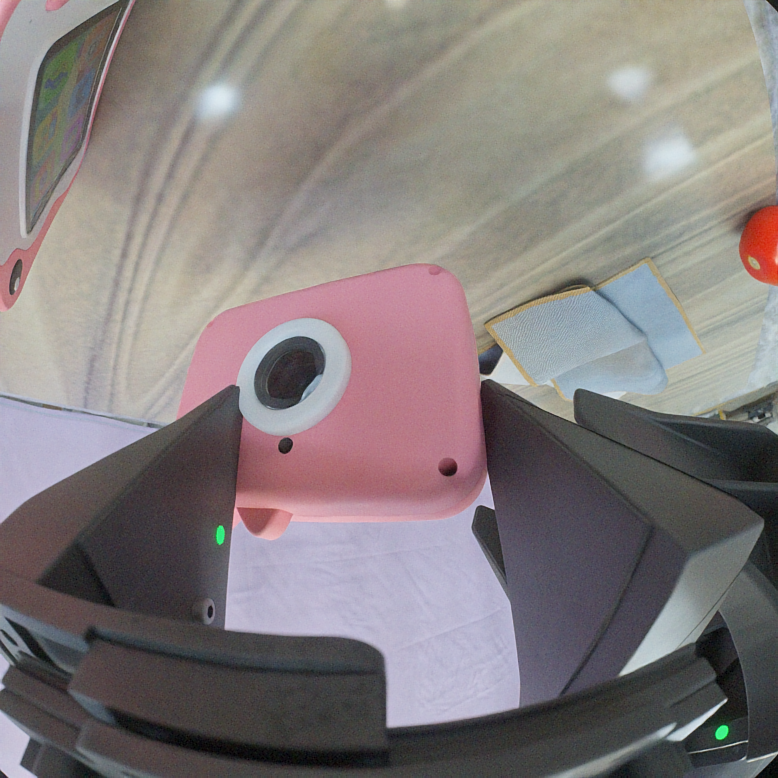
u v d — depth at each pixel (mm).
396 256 181
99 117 84
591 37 74
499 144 121
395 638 520
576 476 60
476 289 212
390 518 102
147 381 283
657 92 87
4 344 192
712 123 92
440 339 97
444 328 98
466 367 92
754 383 518
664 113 95
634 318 250
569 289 210
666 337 285
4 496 256
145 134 97
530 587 74
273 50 81
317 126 110
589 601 52
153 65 74
